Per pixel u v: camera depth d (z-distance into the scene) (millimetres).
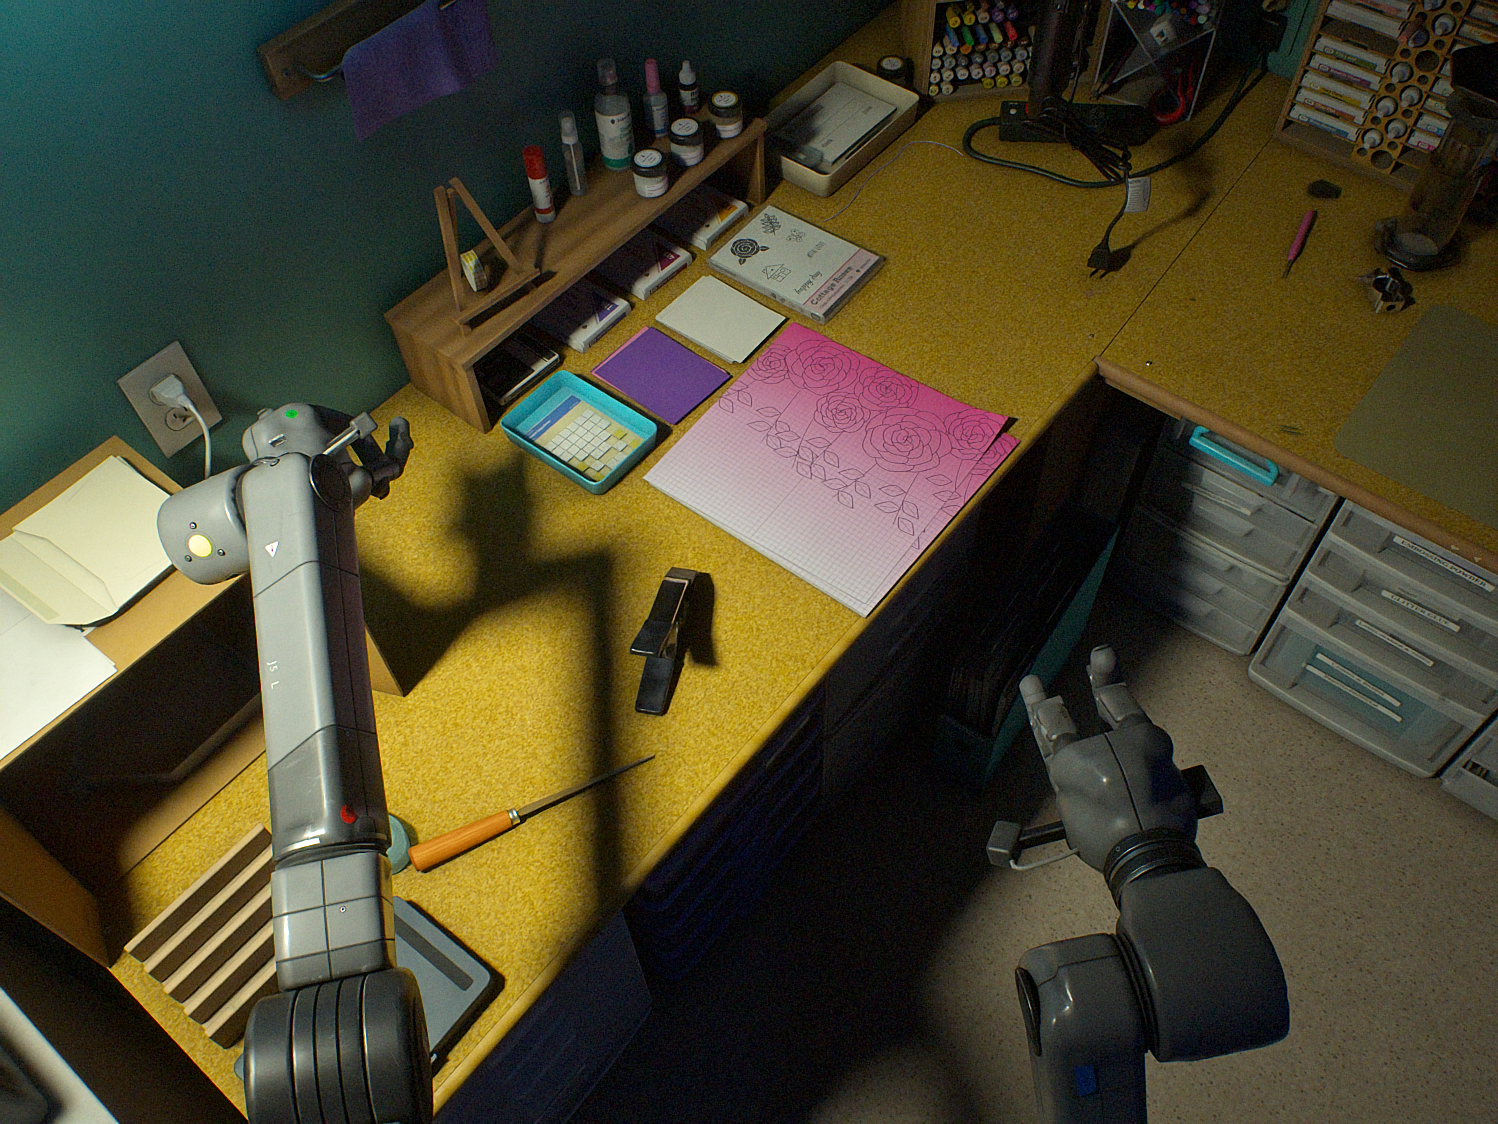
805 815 1929
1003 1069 1802
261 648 921
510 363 1544
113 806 1242
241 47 1154
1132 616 2221
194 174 1183
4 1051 1099
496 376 1533
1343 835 1983
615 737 1270
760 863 1804
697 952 1812
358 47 1190
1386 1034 1814
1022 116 1760
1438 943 1885
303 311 1371
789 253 1645
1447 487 1412
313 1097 757
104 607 1090
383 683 1284
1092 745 803
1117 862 775
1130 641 2193
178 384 1261
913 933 1916
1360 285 1597
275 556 937
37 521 1143
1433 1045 1804
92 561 1115
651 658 1300
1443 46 1552
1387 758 2044
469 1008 1104
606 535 1414
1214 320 1572
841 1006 1858
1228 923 703
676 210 1697
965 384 1525
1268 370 1521
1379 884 1937
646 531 1415
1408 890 1931
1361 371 1516
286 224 1294
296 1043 767
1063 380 1523
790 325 1585
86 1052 1285
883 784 2055
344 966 823
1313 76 1672
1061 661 2108
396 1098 767
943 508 1415
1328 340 1546
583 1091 1742
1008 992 1862
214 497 964
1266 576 1986
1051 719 856
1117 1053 699
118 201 1138
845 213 1709
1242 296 1594
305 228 1315
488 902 1178
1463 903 1917
